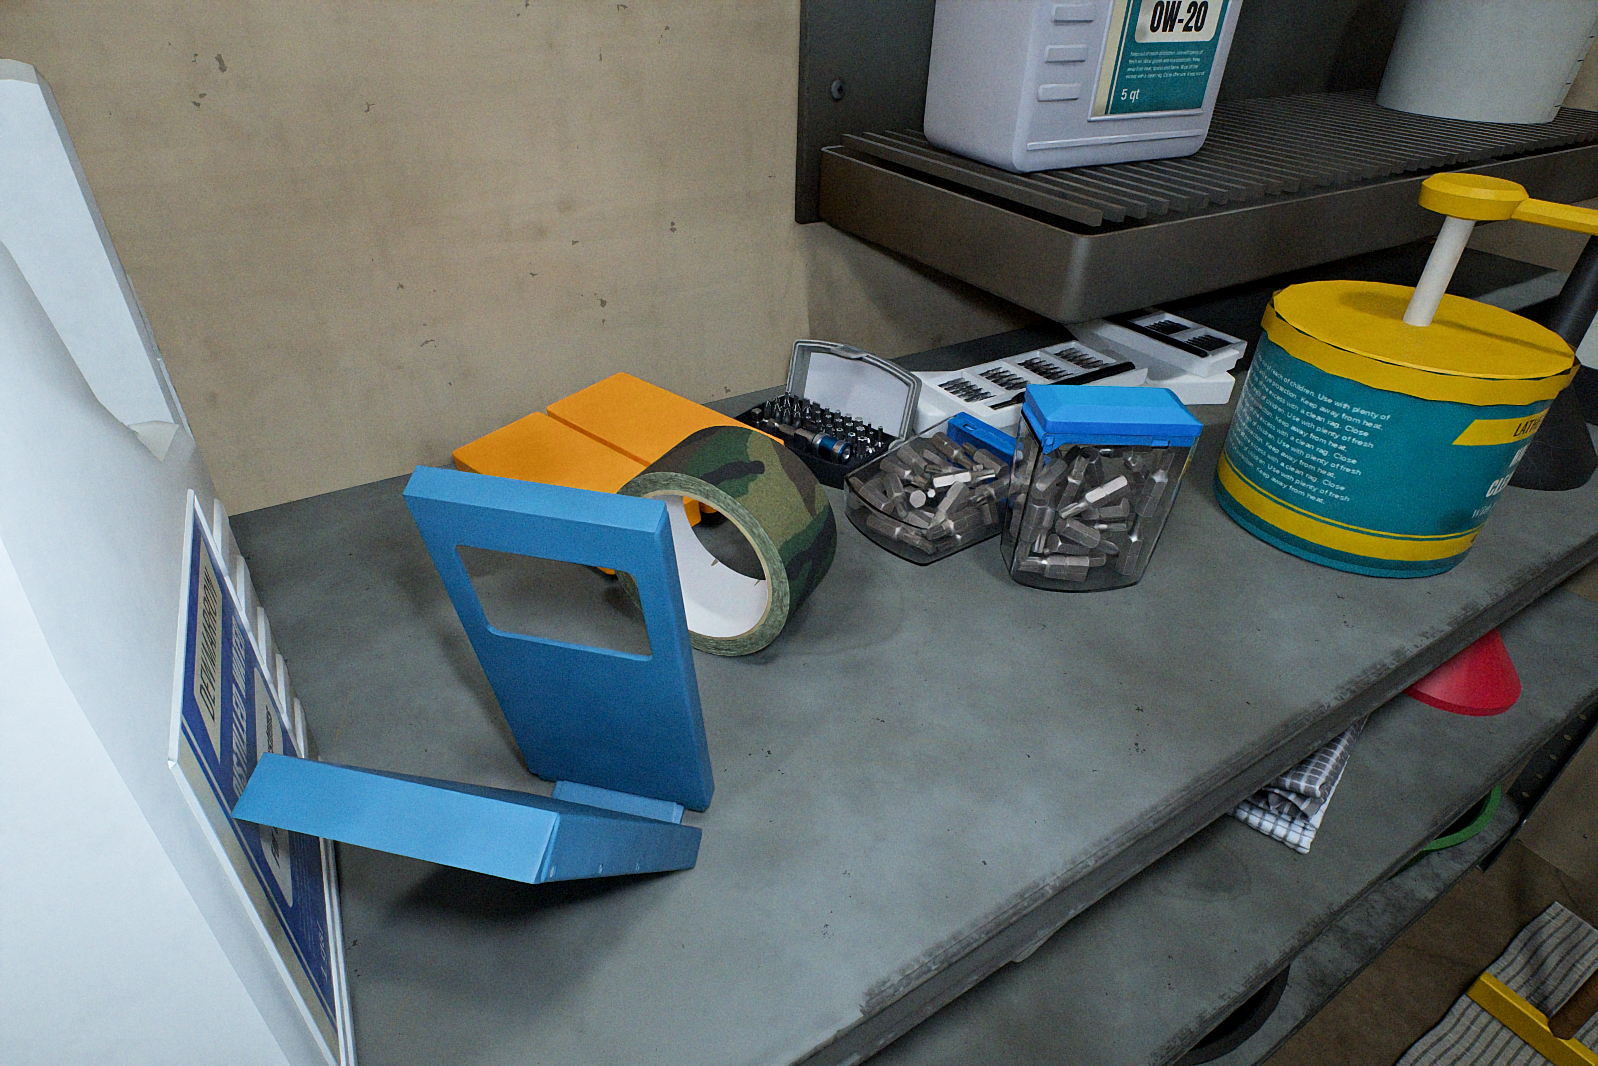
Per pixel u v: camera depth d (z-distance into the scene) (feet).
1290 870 2.530
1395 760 2.890
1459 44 2.775
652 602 0.850
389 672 1.394
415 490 0.816
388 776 0.701
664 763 1.079
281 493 2.050
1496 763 2.894
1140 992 2.220
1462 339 1.587
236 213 1.743
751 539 1.285
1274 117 2.761
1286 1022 3.224
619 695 0.987
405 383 2.081
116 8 1.511
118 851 0.512
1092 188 1.869
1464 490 1.577
